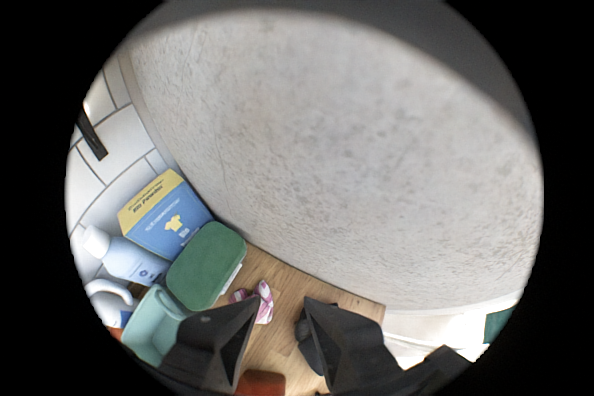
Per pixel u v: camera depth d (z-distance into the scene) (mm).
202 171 174
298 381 165
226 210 252
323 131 64
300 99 57
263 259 344
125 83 108
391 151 56
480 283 78
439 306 163
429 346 322
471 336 545
